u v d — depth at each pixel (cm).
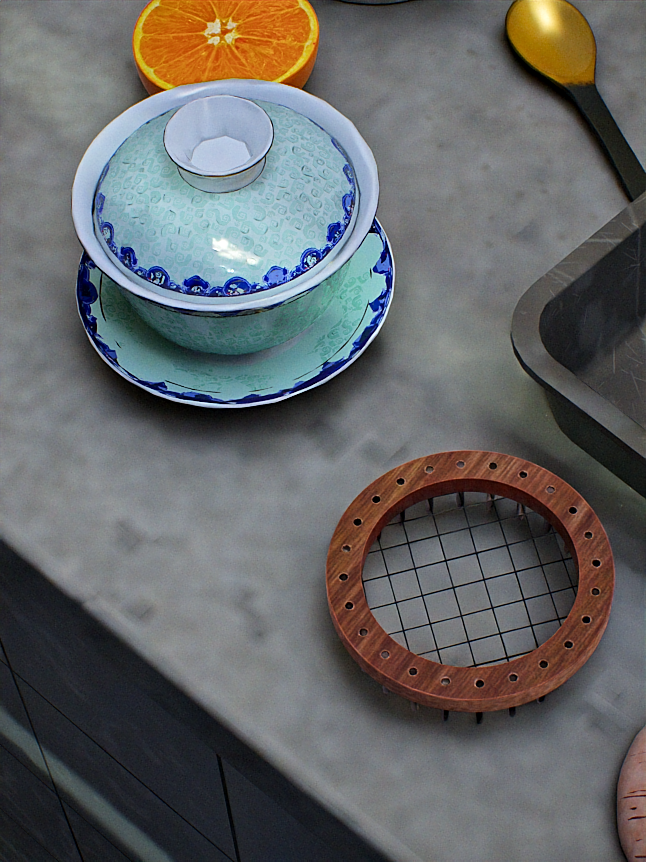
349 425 66.7
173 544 64.2
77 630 65.6
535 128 74.3
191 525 64.6
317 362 66.0
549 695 60.5
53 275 71.0
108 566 63.8
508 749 59.5
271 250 61.5
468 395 67.2
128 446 66.5
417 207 72.2
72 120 75.4
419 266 70.6
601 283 64.9
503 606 62.4
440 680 57.8
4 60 77.5
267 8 74.1
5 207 73.0
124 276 62.1
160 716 77.3
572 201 72.1
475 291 69.8
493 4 78.4
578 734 59.7
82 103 76.0
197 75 72.2
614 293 65.9
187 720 63.3
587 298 64.8
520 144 73.9
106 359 65.8
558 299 63.5
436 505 64.7
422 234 71.5
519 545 63.7
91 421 67.1
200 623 62.4
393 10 78.3
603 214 71.7
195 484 65.5
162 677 62.0
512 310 69.3
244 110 62.6
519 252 70.8
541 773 59.0
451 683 57.8
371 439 66.3
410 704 60.5
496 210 72.0
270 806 74.7
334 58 76.9
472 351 68.3
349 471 65.6
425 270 70.5
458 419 66.6
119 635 62.6
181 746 78.1
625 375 67.0
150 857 96.9
